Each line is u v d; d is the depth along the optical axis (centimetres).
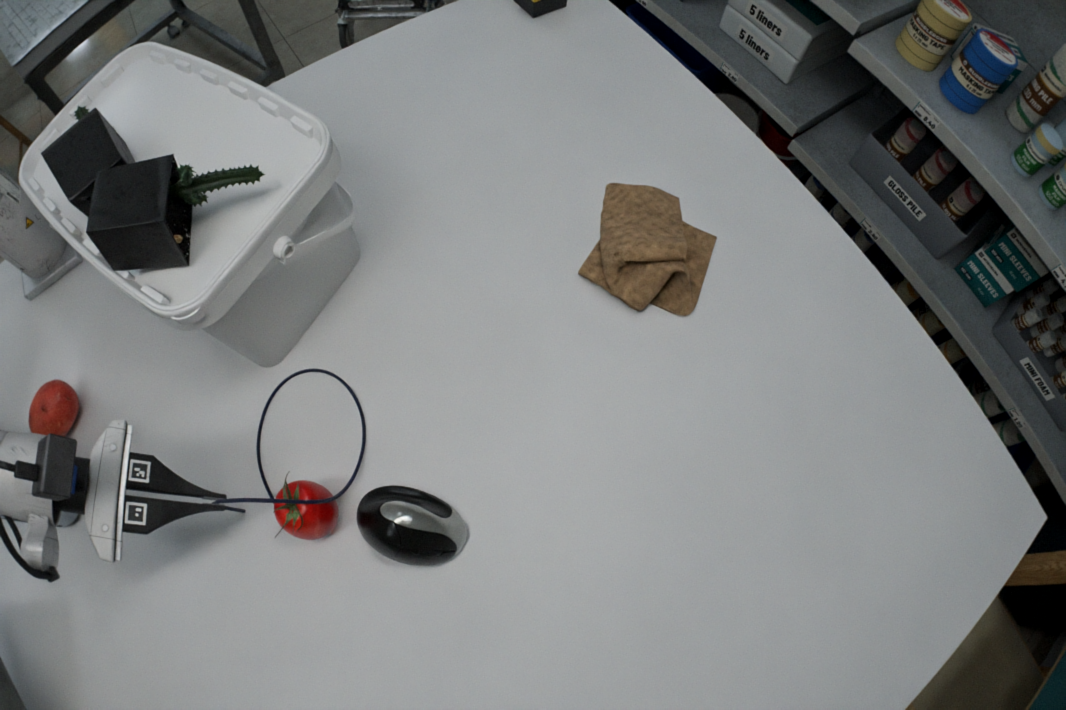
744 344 63.0
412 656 49.3
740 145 74.0
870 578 53.6
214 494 43.3
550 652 50.2
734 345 62.9
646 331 63.0
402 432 57.5
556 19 81.8
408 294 63.2
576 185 69.8
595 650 50.5
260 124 48.6
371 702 47.3
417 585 52.0
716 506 56.2
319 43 202.1
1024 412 103.9
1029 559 104.2
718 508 56.1
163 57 51.1
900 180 114.1
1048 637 126.2
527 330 62.3
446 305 63.0
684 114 75.5
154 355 58.8
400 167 69.6
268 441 56.2
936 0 81.7
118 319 60.2
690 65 183.4
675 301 63.6
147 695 44.7
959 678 107.2
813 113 125.9
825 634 51.3
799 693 48.9
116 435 38.5
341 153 70.2
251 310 48.6
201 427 56.2
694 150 73.1
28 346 57.9
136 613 48.0
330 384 58.9
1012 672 104.8
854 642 50.9
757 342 63.2
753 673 49.8
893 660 50.0
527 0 79.6
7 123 149.2
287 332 57.1
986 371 108.8
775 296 65.6
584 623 51.4
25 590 46.7
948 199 110.2
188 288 42.0
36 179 45.8
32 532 30.1
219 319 45.0
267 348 55.0
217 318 42.8
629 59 79.1
